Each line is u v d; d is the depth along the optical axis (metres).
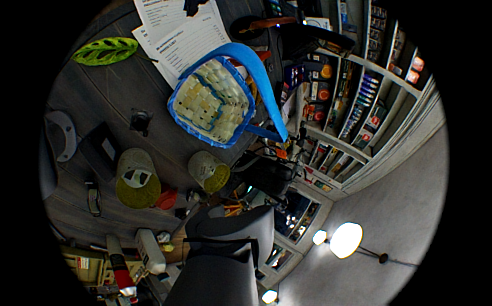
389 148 0.640
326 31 0.152
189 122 0.240
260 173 1.317
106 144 0.094
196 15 0.107
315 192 3.901
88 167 0.086
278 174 1.152
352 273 0.518
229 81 0.219
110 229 0.140
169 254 1.685
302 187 4.186
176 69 0.179
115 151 0.122
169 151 0.269
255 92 0.383
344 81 0.772
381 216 0.726
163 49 0.126
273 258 3.067
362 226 1.103
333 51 0.313
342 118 1.291
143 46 0.089
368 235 0.795
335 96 1.021
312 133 1.814
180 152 0.299
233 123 0.292
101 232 0.105
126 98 0.126
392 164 0.811
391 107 0.399
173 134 0.259
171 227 0.378
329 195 3.393
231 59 0.241
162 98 0.194
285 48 0.402
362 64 0.409
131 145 0.177
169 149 0.267
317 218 3.368
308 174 3.426
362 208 1.432
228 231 0.088
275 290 1.903
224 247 0.079
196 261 0.056
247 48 0.064
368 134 0.885
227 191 1.291
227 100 0.293
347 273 0.607
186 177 0.354
